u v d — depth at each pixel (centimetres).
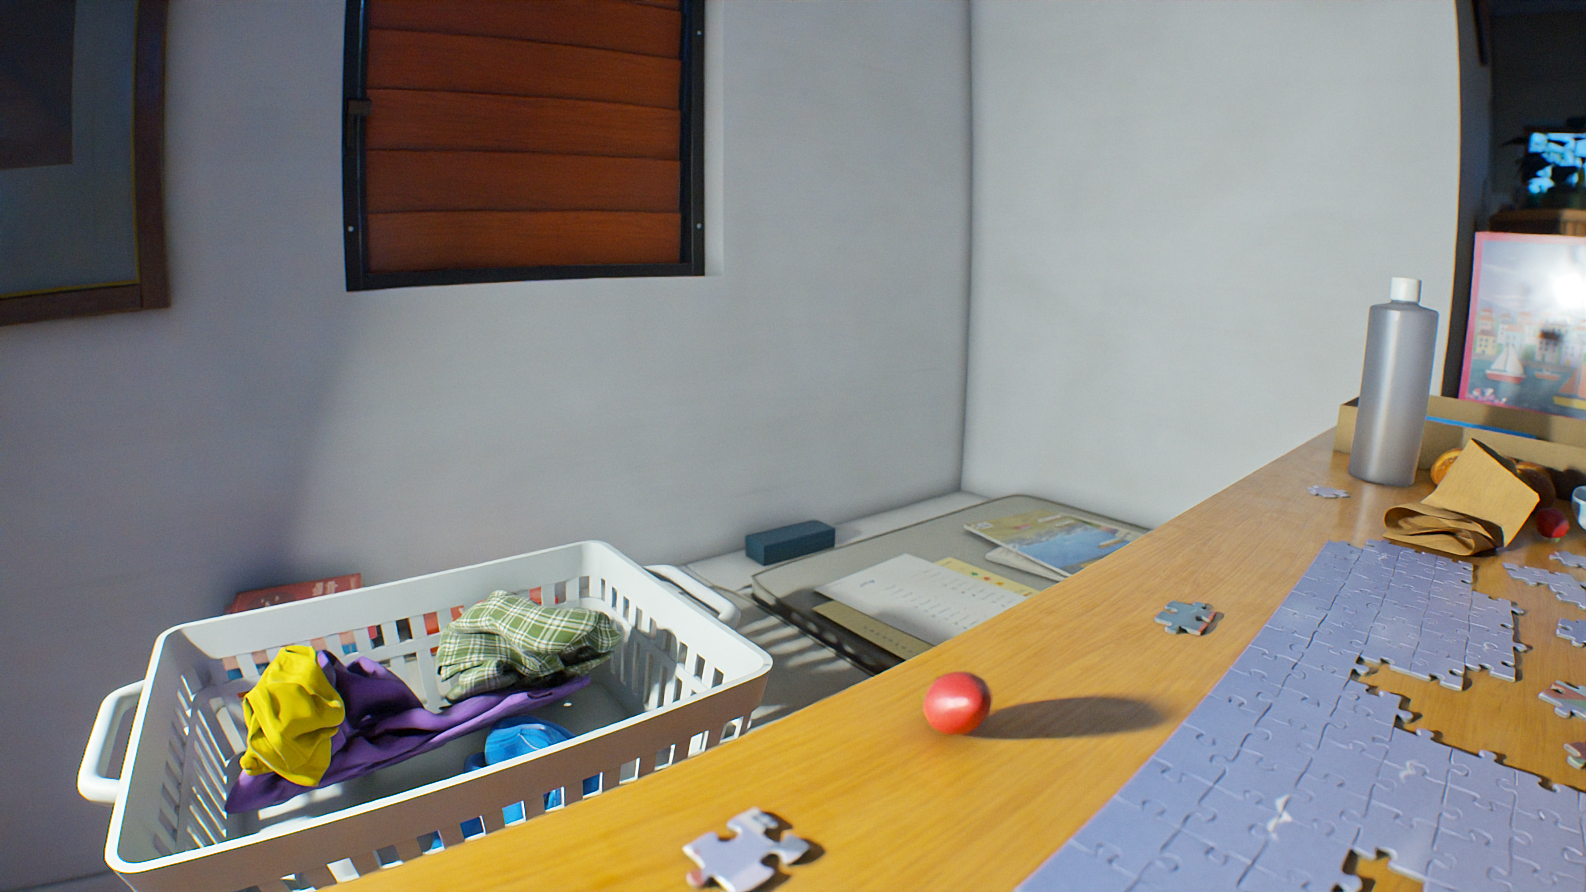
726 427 124.1
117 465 69.4
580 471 109.3
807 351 131.7
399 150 91.4
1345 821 16.2
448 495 97.4
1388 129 81.3
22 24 51.6
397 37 86.7
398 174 91.6
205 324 73.9
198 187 70.1
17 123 54.1
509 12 95.6
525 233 104.8
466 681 55.7
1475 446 36.7
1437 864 13.7
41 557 64.3
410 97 89.9
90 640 68.9
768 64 115.3
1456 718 19.8
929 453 157.3
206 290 73.2
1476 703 20.4
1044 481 146.5
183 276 71.1
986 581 103.9
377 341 87.8
